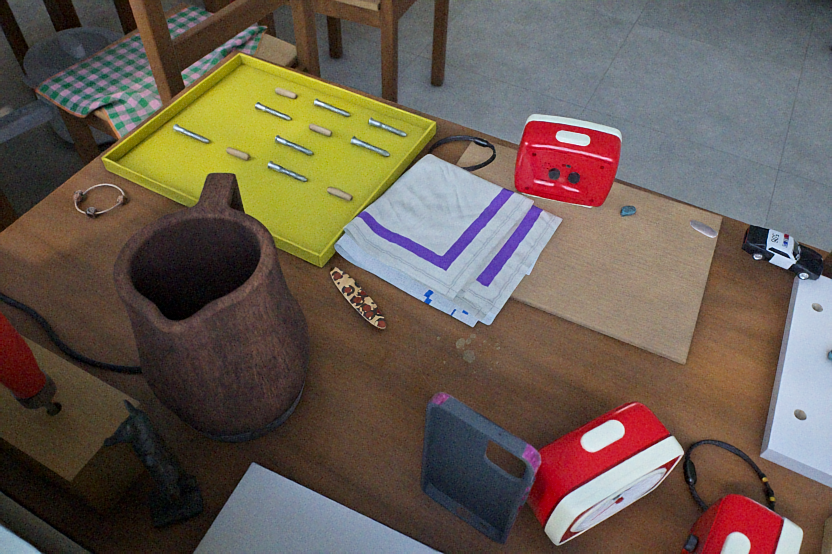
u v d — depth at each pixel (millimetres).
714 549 415
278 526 481
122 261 431
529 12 2438
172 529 493
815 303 625
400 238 671
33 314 609
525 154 676
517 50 2270
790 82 2189
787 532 421
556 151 663
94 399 483
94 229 687
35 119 1774
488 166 757
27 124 1765
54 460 452
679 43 2327
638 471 445
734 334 619
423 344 604
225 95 836
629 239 688
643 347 604
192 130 790
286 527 480
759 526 423
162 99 1128
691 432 553
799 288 636
